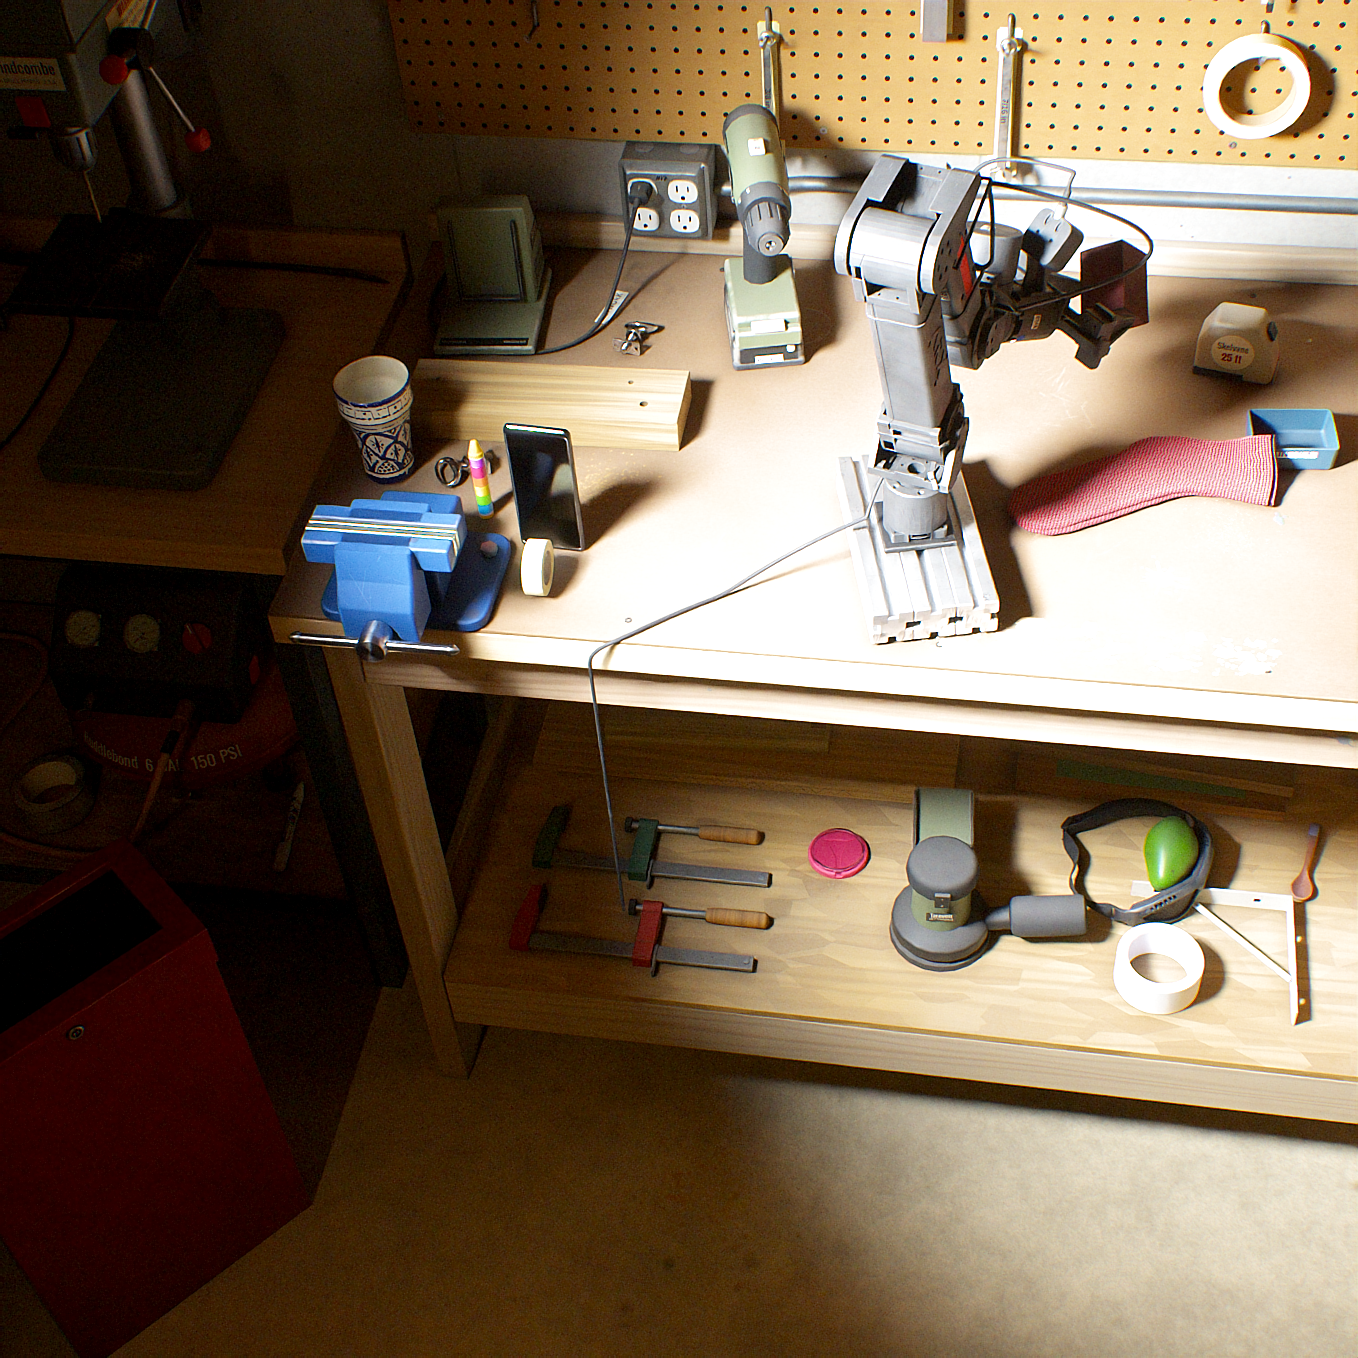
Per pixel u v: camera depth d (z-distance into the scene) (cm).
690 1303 238.6
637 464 208.0
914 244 159.0
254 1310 241.5
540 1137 255.5
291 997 273.1
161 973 207.2
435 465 208.4
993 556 195.0
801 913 247.7
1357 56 201.8
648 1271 241.8
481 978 244.0
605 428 208.3
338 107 230.0
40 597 302.9
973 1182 247.3
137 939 226.0
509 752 271.1
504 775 268.4
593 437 209.5
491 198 219.0
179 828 269.2
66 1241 221.0
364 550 182.8
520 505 196.4
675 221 225.3
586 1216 247.4
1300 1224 240.7
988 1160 249.2
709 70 215.6
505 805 263.0
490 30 216.7
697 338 222.4
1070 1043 232.3
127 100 209.7
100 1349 236.4
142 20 196.4
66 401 229.9
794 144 220.4
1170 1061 231.1
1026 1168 248.1
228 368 227.7
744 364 217.1
